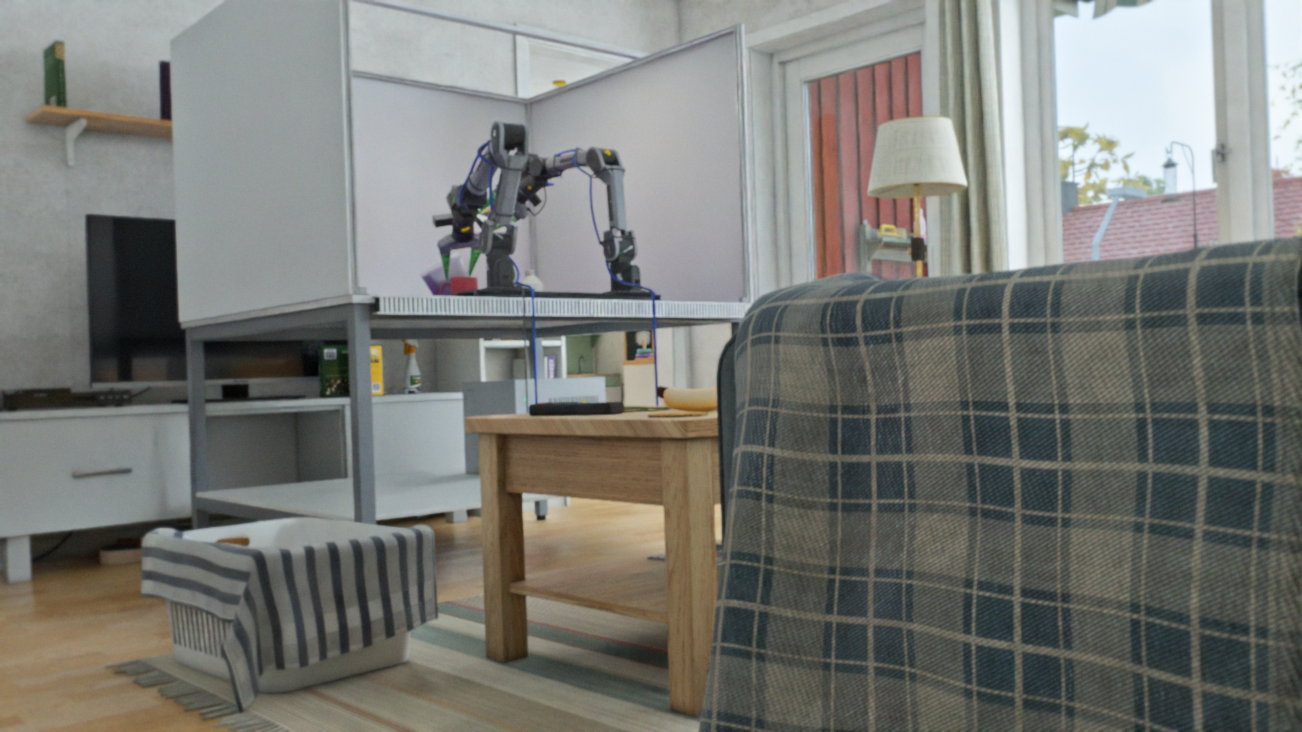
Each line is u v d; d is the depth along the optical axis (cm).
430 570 218.2
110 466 343.5
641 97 387.3
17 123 367.2
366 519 263.8
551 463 205.2
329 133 267.0
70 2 379.0
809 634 91.2
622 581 213.3
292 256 284.3
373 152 393.0
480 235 295.7
